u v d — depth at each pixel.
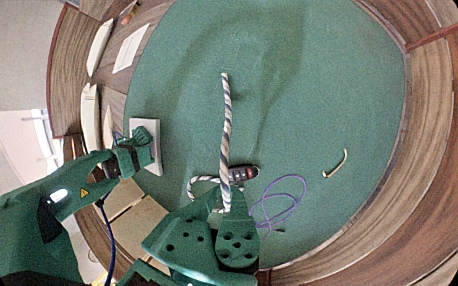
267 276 0.238
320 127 0.138
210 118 0.180
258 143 0.170
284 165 0.167
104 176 0.431
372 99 0.075
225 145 0.112
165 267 0.100
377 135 0.082
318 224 0.168
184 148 0.203
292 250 0.211
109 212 0.131
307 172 0.158
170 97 0.190
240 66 0.151
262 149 0.171
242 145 0.177
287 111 0.150
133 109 0.226
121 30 0.198
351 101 0.104
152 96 0.201
